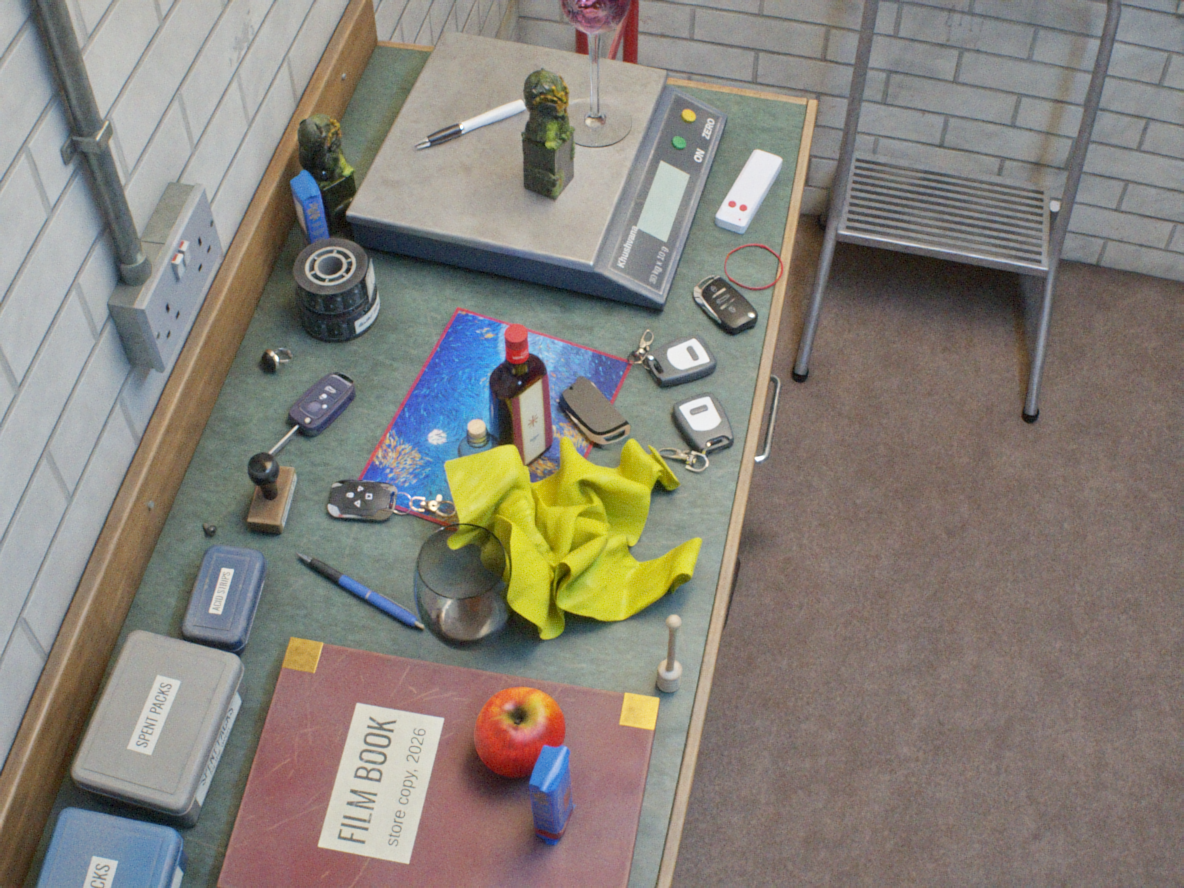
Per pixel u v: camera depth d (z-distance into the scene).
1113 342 2.692
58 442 1.212
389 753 1.261
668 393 1.502
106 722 1.244
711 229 1.623
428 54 1.784
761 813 2.203
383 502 1.419
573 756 1.260
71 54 1.063
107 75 1.174
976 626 2.372
